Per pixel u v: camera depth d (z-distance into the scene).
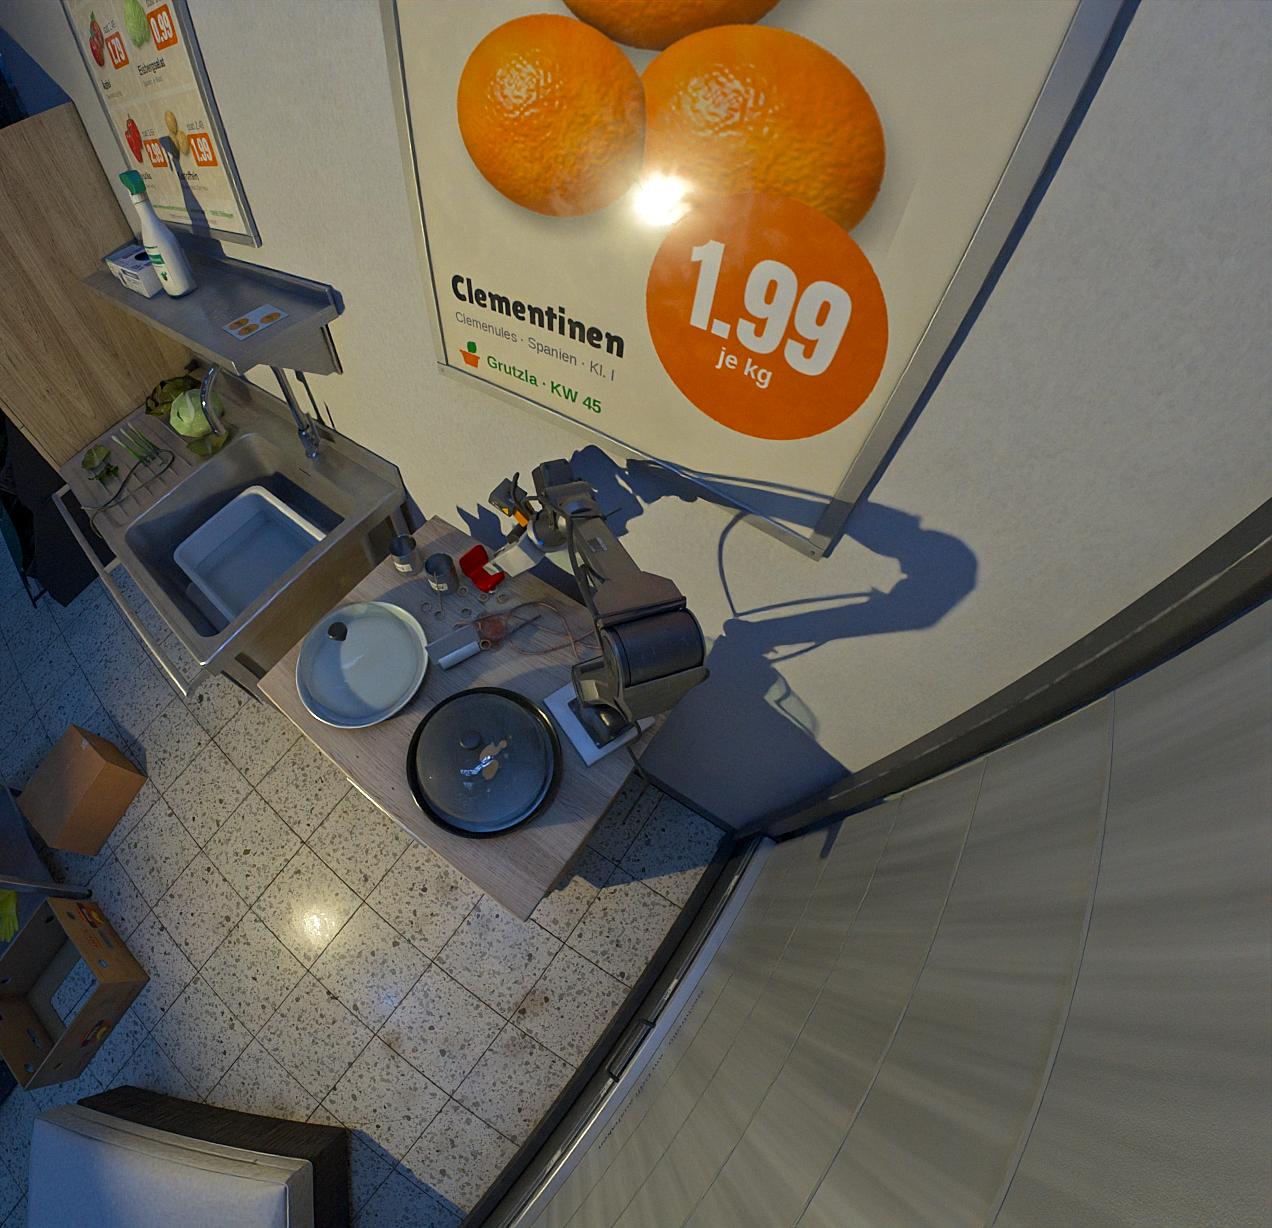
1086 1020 0.212
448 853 0.716
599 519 0.579
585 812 0.763
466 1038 1.269
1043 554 0.411
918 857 0.551
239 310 0.764
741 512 0.609
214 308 0.774
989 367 0.336
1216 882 0.181
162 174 0.721
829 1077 0.414
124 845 1.417
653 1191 0.509
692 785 1.513
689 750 1.316
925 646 0.593
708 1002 0.888
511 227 0.482
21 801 1.228
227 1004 1.219
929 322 0.332
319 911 1.415
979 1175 0.199
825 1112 0.378
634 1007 1.185
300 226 0.664
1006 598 0.471
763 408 0.491
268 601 0.971
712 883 1.369
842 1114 0.356
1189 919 0.186
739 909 1.113
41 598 1.901
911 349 0.360
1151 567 0.341
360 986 1.313
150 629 1.873
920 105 0.226
